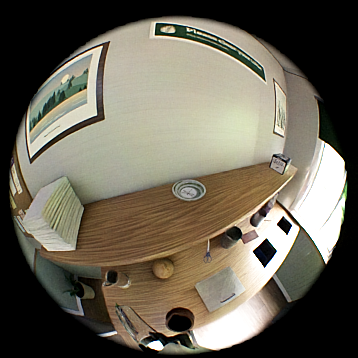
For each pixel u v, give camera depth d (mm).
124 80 149
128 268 455
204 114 279
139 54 104
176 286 385
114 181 295
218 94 247
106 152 241
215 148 365
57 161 169
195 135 311
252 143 424
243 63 154
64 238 115
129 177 309
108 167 265
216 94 245
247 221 704
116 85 149
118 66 111
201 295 324
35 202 78
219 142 356
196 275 435
